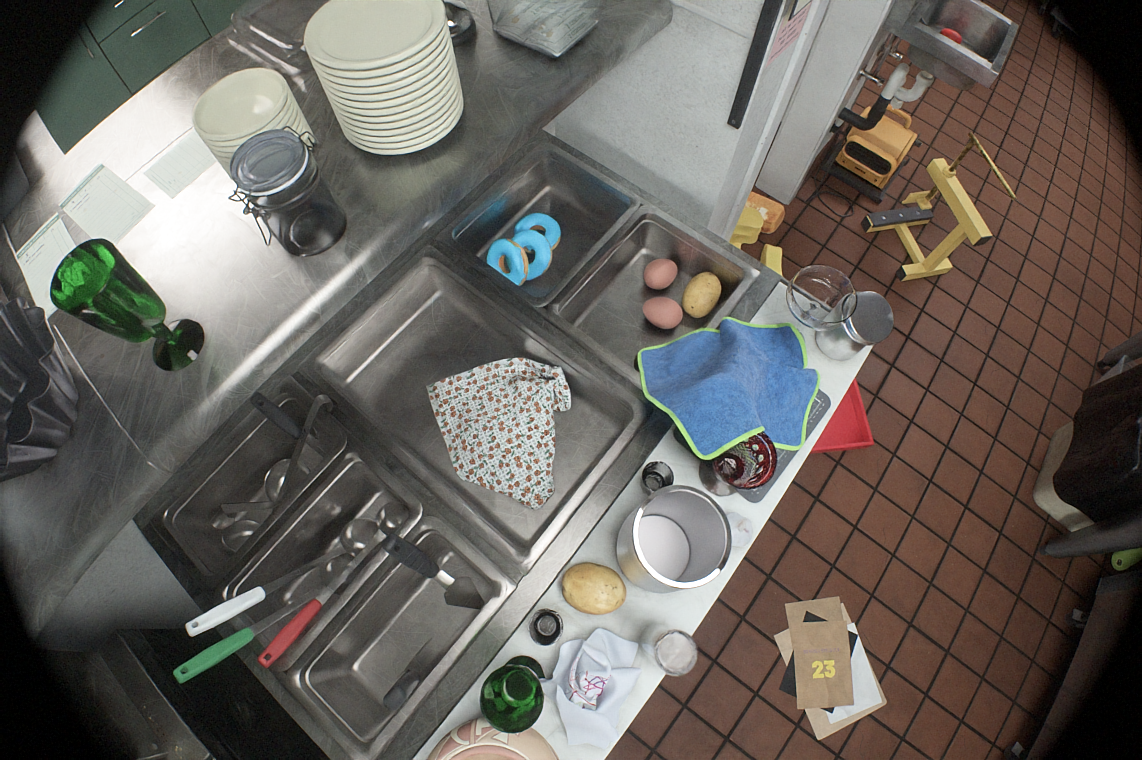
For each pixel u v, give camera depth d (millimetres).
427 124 611
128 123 691
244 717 775
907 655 1493
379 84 542
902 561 1605
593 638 717
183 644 811
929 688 1454
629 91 1007
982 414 1798
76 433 506
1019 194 2221
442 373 1001
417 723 695
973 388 1839
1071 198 2232
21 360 510
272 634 762
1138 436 1236
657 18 783
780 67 865
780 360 902
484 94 696
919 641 1508
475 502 905
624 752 1402
